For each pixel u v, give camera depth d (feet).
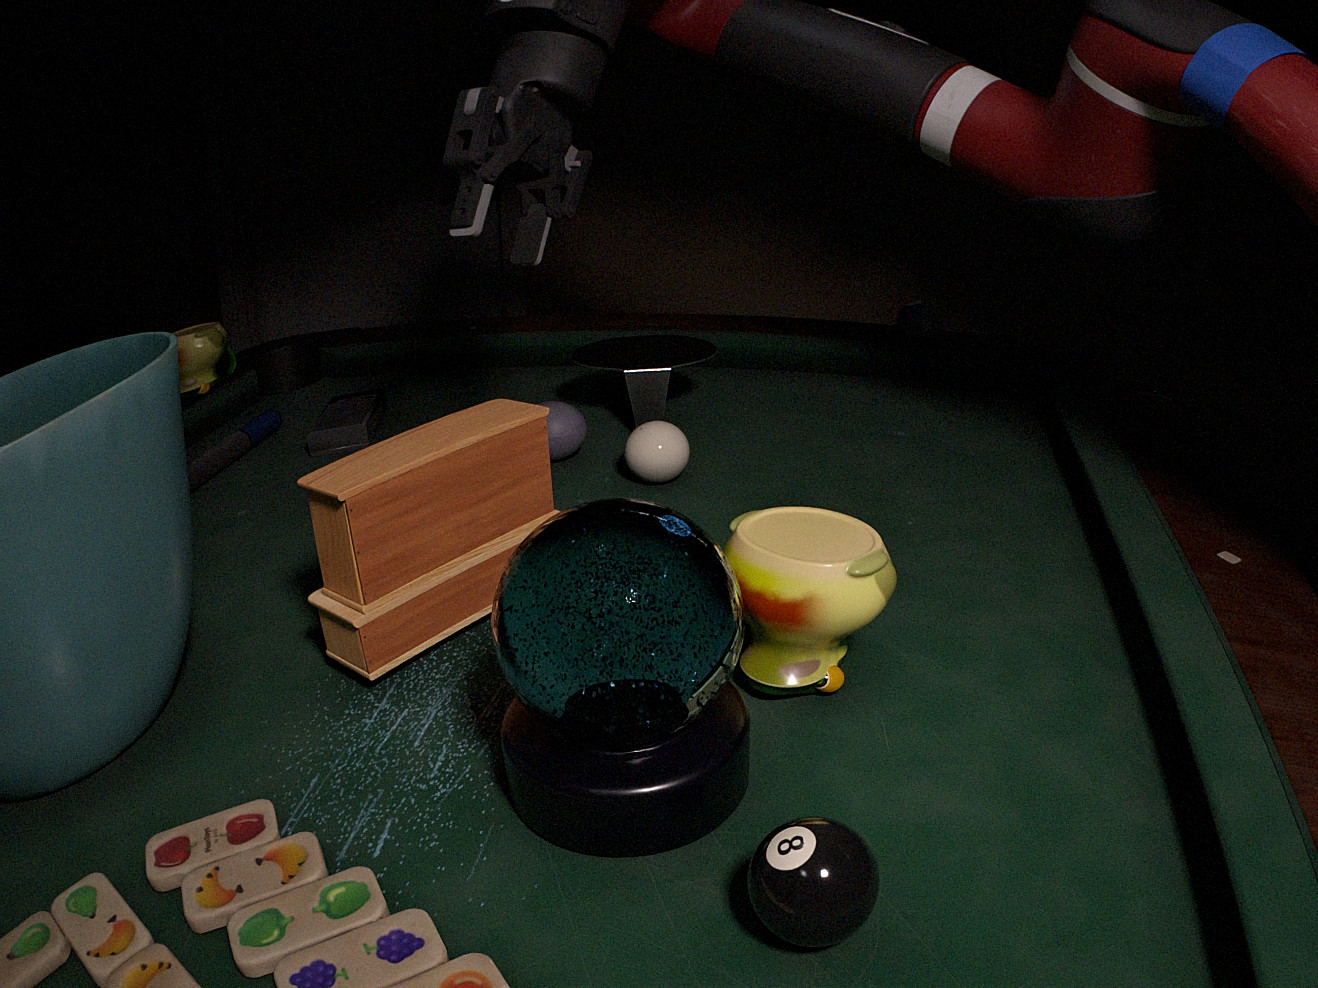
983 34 5.530
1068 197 1.721
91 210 7.077
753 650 1.877
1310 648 1.864
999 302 7.099
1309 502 7.584
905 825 1.638
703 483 2.752
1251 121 1.162
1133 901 1.497
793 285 7.317
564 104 1.715
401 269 7.808
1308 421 7.089
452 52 6.299
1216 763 1.552
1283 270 6.259
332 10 5.942
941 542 2.469
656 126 6.500
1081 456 2.693
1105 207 1.682
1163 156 1.494
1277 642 1.874
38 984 1.319
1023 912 1.485
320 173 7.146
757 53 1.872
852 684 1.955
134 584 1.552
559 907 1.495
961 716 1.876
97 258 7.475
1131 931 1.448
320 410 3.559
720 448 2.981
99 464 1.350
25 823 1.627
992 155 1.774
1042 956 1.415
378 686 1.961
